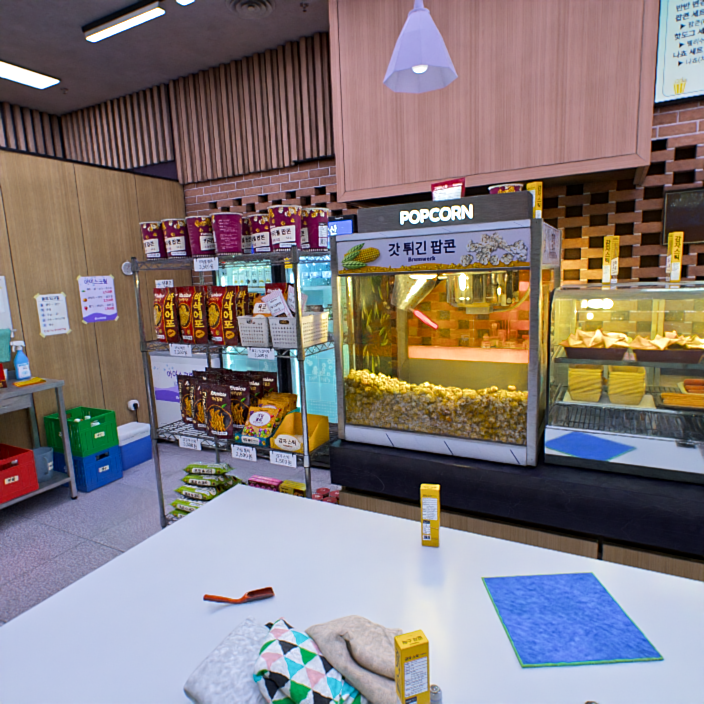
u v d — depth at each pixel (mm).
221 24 3527
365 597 1052
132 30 3559
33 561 2658
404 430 1602
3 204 3312
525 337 3203
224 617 1008
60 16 3333
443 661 872
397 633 915
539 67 2504
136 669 883
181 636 960
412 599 1039
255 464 3896
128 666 891
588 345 1435
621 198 3022
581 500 1315
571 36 2417
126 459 3881
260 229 1749
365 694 786
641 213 2986
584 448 1384
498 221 1347
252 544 1279
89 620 1016
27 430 3506
